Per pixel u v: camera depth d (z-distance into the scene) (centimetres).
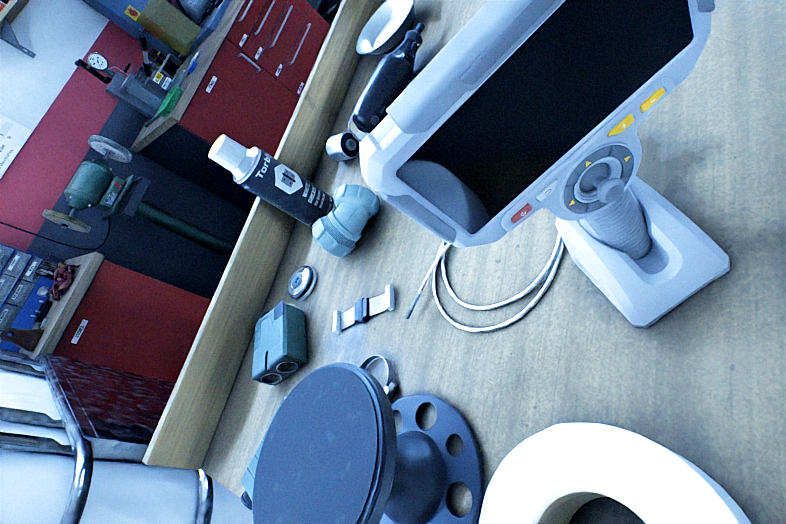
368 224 62.9
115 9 240.0
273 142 246.8
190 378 63.7
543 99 19.2
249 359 68.4
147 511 74.5
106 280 184.7
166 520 76.0
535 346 37.8
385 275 55.4
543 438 28.9
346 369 34.1
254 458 44.8
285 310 60.5
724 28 39.1
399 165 18.5
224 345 67.6
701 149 35.7
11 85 216.3
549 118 20.1
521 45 16.9
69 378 109.3
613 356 33.2
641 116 22.1
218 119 224.2
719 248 30.0
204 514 77.5
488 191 22.0
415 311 49.1
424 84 17.5
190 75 219.2
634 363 32.1
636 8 17.8
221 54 227.3
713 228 32.5
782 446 25.1
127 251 249.2
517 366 38.1
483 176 21.1
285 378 59.3
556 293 38.6
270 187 63.3
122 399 107.3
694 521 22.3
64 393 95.5
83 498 65.7
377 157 18.2
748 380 27.4
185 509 79.2
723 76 37.2
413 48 71.0
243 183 62.1
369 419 30.0
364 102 68.9
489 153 20.2
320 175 80.3
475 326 42.8
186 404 63.1
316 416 33.9
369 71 86.1
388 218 60.3
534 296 40.0
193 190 278.0
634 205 28.3
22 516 62.5
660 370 30.8
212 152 59.9
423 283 48.7
